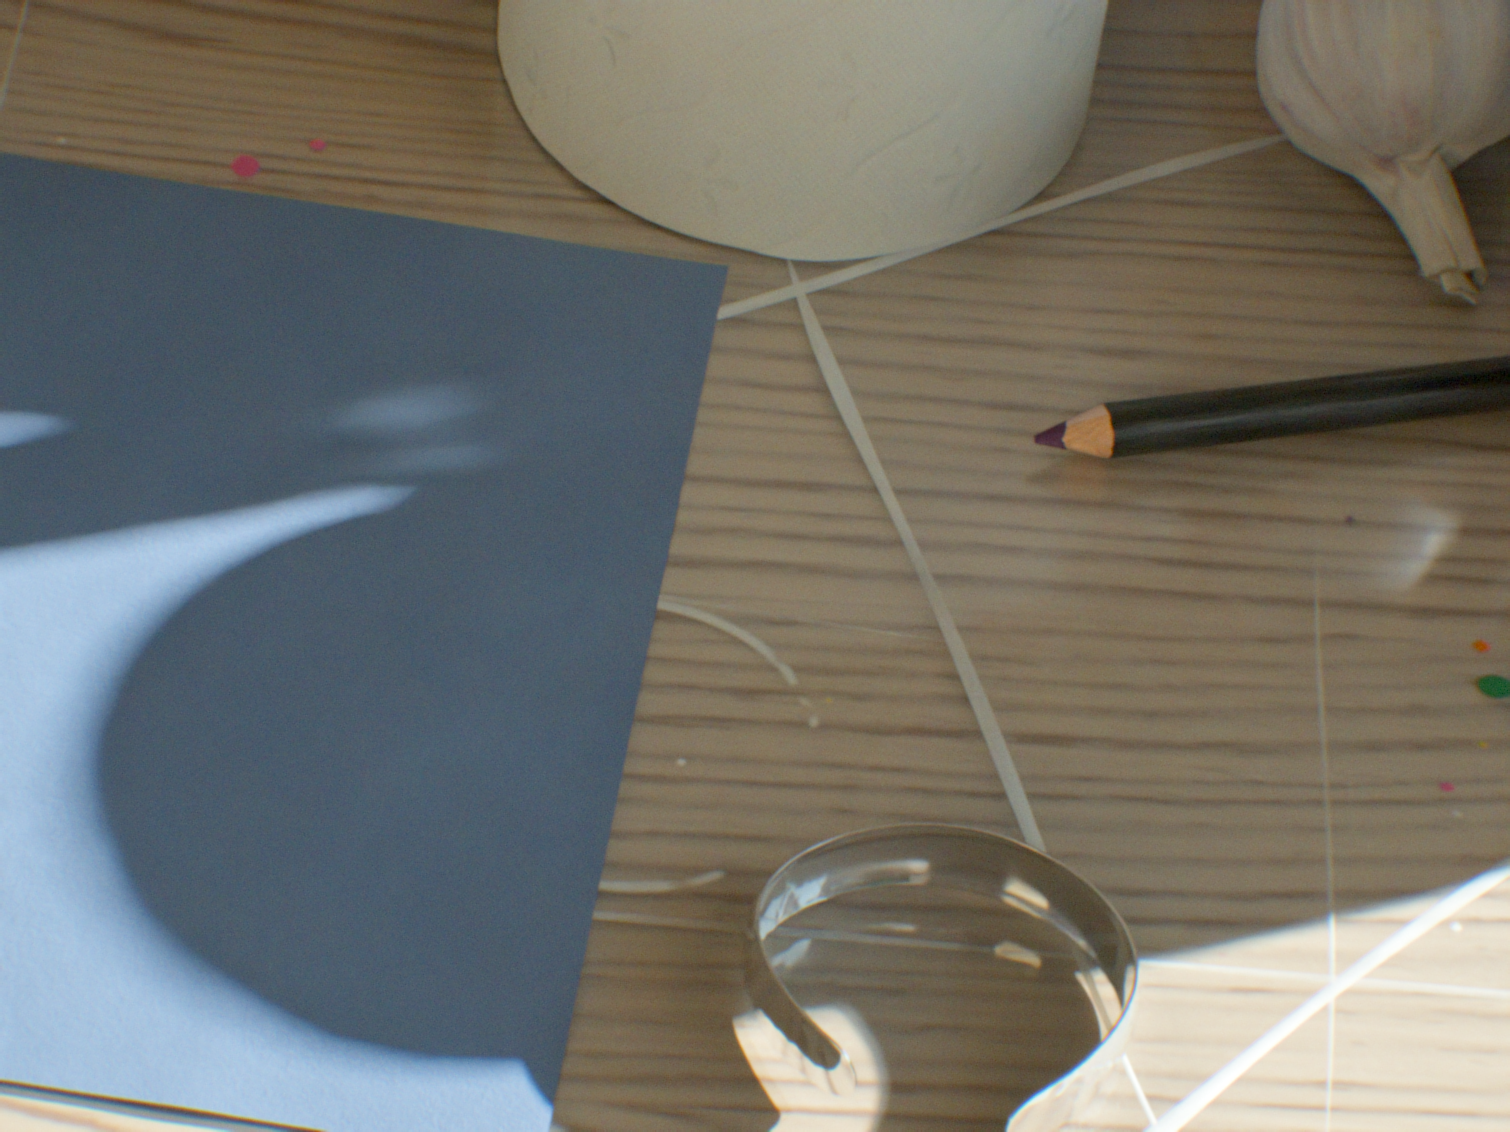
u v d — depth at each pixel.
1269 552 0.754
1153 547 0.752
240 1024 0.655
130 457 0.742
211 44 0.829
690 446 0.758
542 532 0.738
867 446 0.761
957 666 0.725
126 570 0.722
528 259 0.790
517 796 0.695
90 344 0.763
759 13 0.760
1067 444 0.762
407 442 0.751
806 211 0.790
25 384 0.753
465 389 0.762
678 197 0.794
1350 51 0.796
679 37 0.770
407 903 0.676
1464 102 0.801
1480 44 0.796
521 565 0.732
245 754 0.695
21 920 0.666
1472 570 0.756
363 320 0.774
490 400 0.761
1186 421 0.764
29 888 0.671
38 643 0.709
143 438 0.745
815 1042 0.650
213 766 0.693
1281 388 0.771
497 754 0.701
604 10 0.778
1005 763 0.710
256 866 0.678
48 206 0.788
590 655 0.719
